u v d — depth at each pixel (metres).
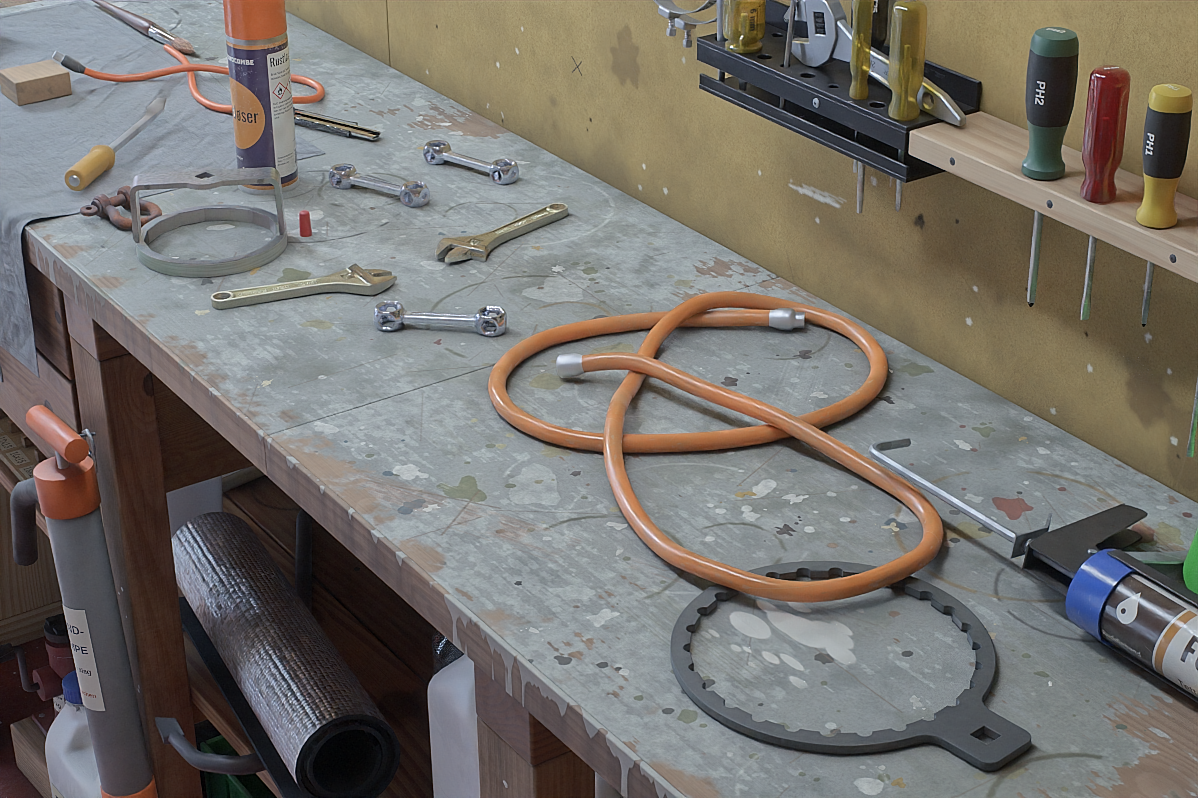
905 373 1.658
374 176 2.029
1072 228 1.513
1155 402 1.492
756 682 1.298
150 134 2.132
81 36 2.412
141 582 1.986
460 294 1.793
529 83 2.081
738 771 1.221
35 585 3.028
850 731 1.253
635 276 1.822
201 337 1.725
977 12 1.534
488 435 1.576
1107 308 1.506
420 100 2.214
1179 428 1.479
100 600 1.966
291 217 1.943
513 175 2.010
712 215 1.883
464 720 1.687
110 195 1.992
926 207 1.639
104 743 2.026
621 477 1.485
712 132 1.848
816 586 1.359
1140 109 1.428
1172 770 1.216
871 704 1.276
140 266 1.850
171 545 1.990
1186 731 1.249
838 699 1.281
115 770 2.038
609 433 1.525
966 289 1.627
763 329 1.729
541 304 1.774
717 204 1.872
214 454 2.083
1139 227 1.366
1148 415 1.501
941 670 1.307
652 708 1.275
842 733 1.240
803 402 1.617
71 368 1.978
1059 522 1.459
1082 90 1.468
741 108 1.803
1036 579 1.396
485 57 2.138
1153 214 1.361
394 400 1.626
